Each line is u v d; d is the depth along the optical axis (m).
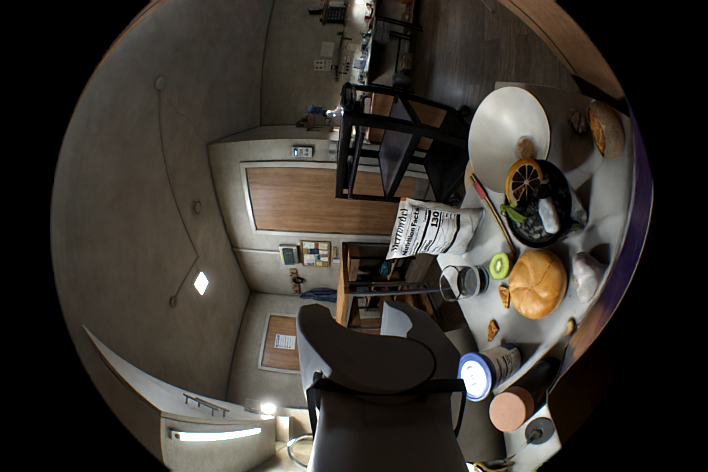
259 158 1.641
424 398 0.051
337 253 2.463
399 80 2.215
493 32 0.546
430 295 1.761
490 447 0.098
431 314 1.621
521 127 0.209
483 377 0.174
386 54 2.196
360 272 2.727
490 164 0.278
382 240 2.389
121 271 0.490
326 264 2.559
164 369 0.622
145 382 0.164
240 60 1.464
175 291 1.070
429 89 1.756
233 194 1.830
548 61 0.281
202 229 1.567
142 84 0.355
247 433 0.341
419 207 0.349
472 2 0.492
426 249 0.399
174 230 1.118
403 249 0.392
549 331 0.147
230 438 0.239
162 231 0.961
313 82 2.448
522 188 0.126
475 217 0.360
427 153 1.625
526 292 0.189
